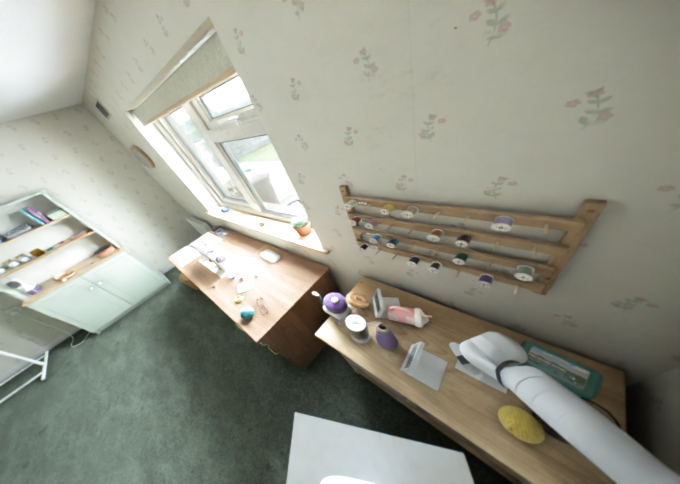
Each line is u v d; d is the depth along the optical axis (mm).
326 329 912
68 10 807
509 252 544
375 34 393
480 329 747
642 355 531
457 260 574
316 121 606
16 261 2014
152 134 1670
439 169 499
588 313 536
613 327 523
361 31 402
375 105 481
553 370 583
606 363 612
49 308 1987
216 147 1343
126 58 975
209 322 1999
